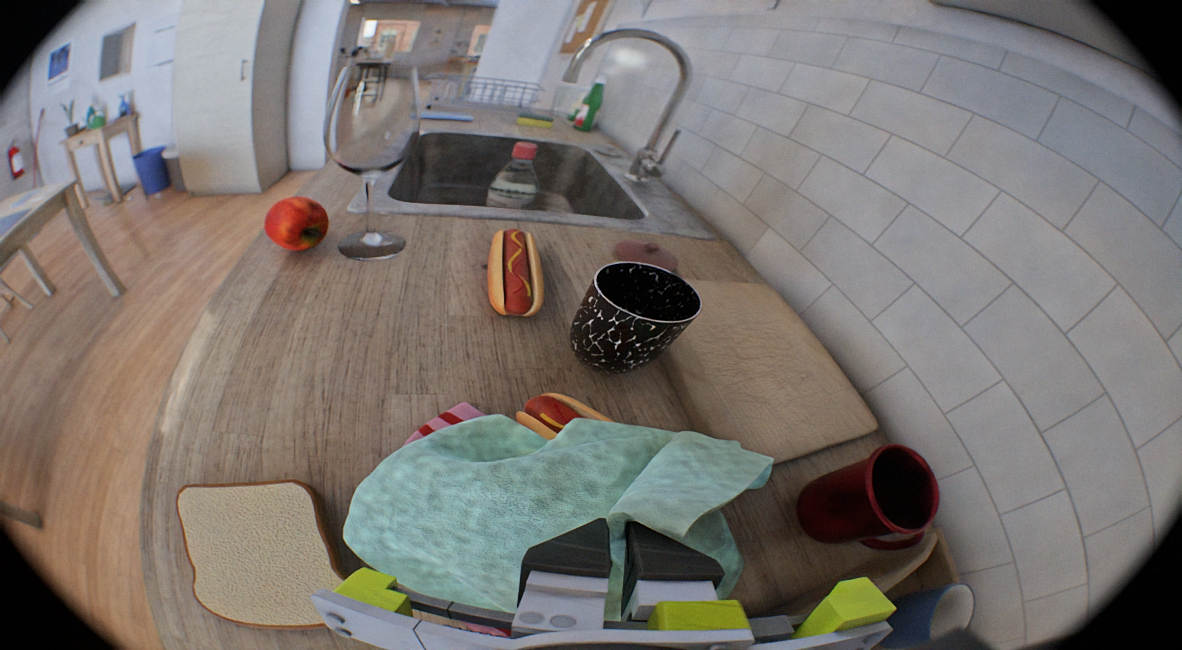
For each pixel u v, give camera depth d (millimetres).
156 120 1287
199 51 835
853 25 273
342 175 481
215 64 970
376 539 147
